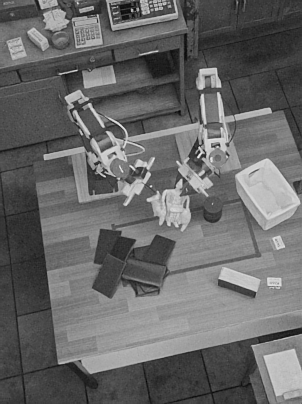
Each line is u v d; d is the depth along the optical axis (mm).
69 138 3481
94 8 2814
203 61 3672
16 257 3155
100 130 2002
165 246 2261
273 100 3502
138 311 2191
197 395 2775
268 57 3648
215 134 2066
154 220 2357
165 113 3491
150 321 2170
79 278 2266
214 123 2071
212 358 2842
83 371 2423
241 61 3647
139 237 2327
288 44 3682
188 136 2508
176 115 3502
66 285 2257
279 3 3549
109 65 3246
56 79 2927
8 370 2885
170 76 3183
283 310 2155
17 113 3097
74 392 2816
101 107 3455
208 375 2808
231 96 3536
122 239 2298
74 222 2378
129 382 2818
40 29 2842
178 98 3435
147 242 2315
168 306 2191
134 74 3206
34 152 3453
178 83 3286
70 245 2332
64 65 2849
